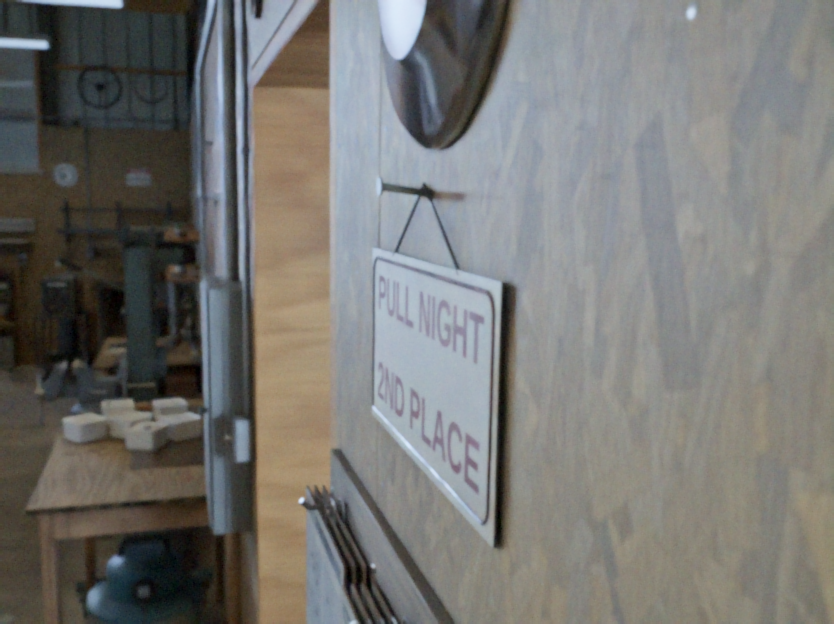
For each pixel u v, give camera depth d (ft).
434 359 1.853
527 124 1.381
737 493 0.884
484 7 1.460
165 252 18.539
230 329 6.682
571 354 1.248
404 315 2.087
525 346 1.413
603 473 1.163
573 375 1.244
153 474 8.832
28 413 22.353
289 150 6.124
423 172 1.960
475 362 1.599
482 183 1.589
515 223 1.440
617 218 1.109
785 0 0.797
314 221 6.248
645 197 1.042
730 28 0.876
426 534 2.014
